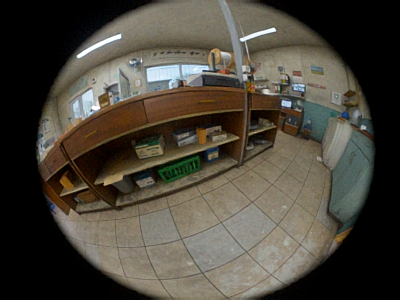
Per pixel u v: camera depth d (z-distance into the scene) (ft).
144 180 2.395
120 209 1.835
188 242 1.354
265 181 2.788
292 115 5.822
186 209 2.234
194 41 4.397
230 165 3.290
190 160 2.811
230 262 0.796
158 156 2.249
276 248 0.786
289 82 4.916
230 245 1.220
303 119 5.613
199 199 2.531
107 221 1.283
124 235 1.123
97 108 2.915
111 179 1.460
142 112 1.275
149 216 1.926
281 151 4.255
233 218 1.878
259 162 3.740
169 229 1.648
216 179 3.208
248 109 2.440
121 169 1.800
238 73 1.911
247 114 2.555
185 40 4.029
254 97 2.233
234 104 2.052
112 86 4.827
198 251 1.135
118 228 1.249
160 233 1.503
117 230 1.170
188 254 1.050
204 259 0.932
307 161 3.111
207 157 3.421
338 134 1.364
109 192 1.748
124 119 1.158
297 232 0.888
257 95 2.249
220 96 1.794
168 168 2.528
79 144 0.717
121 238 0.987
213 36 3.629
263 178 2.926
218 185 2.959
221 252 1.079
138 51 3.535
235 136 2.962
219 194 2.636
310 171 2.522
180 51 5.449
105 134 1.049
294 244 0.626
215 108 1.888
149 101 1.246
